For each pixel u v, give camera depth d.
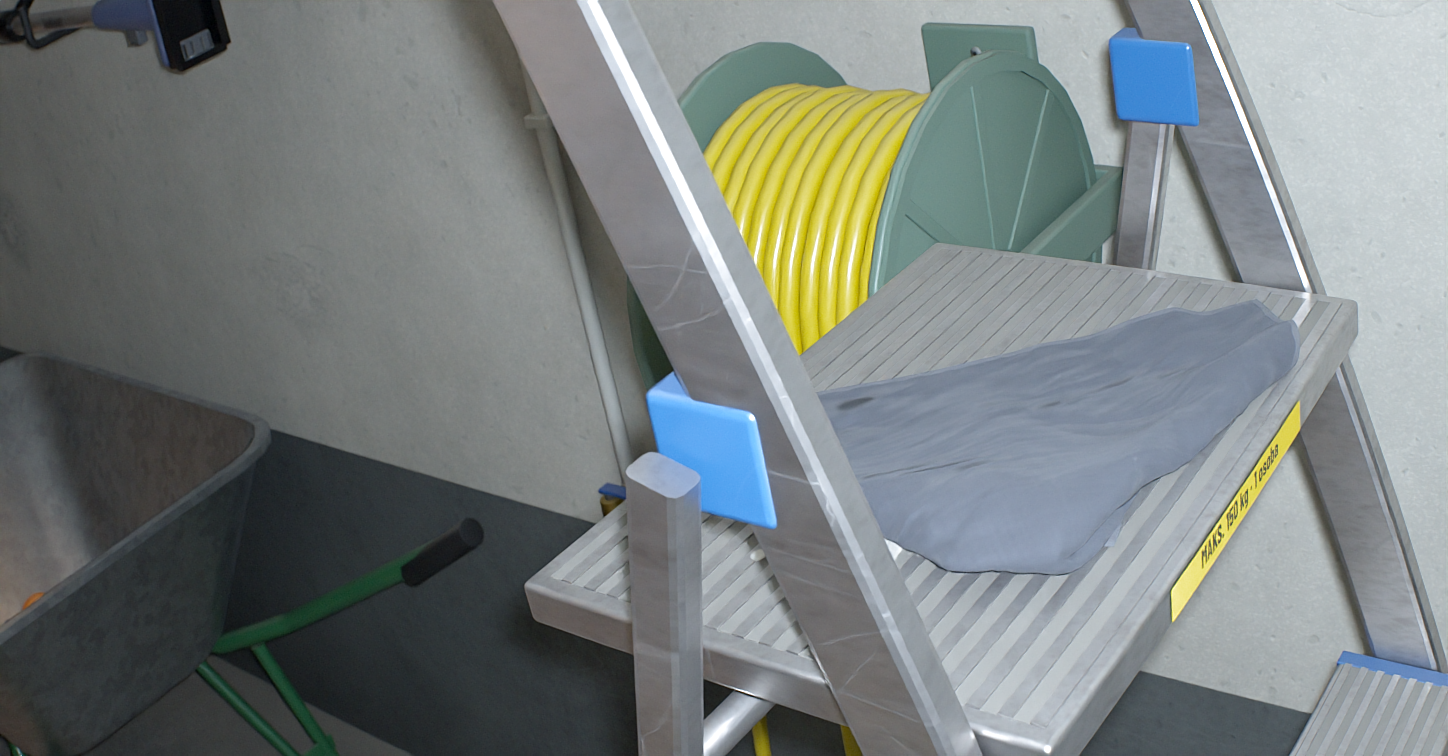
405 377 1.951
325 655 2.486
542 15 0.491
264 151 1.927
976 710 0.556
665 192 0.493
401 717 2.410
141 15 1.622
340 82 1.760
